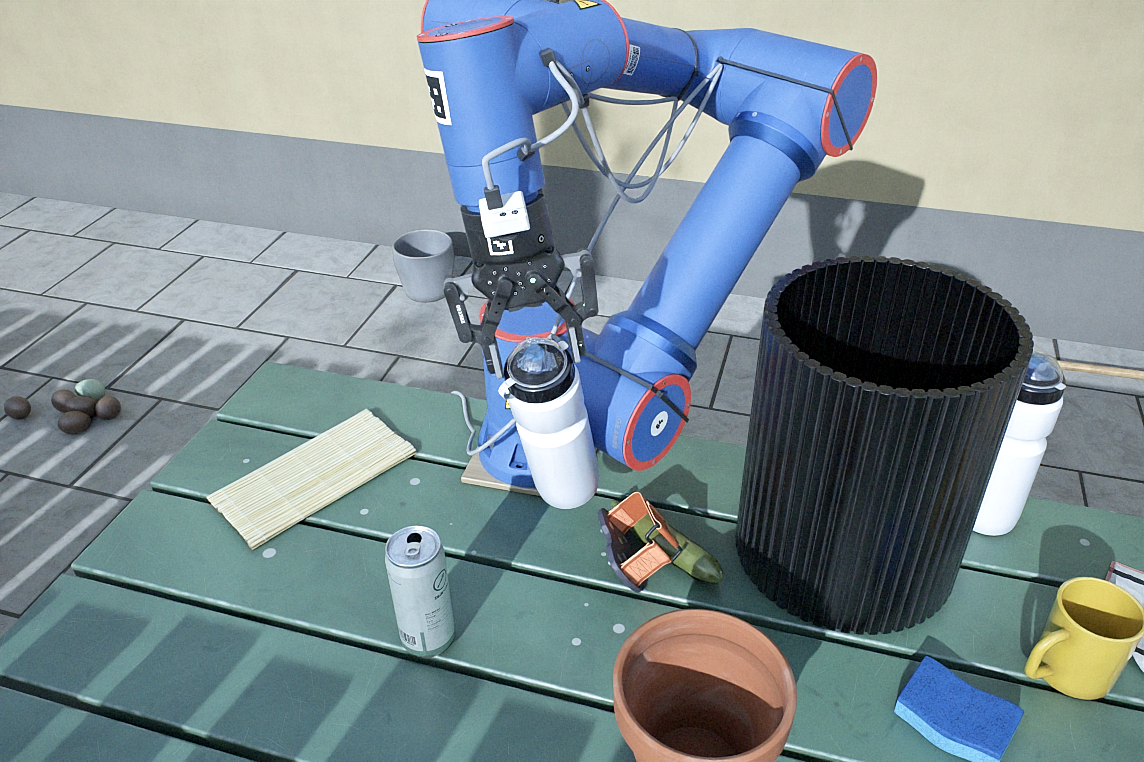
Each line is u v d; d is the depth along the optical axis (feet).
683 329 3.393
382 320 9.294
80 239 10.755
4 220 11.181
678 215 9.246
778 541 3.227
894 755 2.910
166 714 3.066
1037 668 2.984
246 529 3.677
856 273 3.301
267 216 10.771
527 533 3.693
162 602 3.442
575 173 9.307
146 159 10.803
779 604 3.369
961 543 3.149
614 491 3.879
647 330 3.342
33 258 10.411
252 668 3.205
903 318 3.384
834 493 2.949
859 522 2.971
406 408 4.341
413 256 9.718
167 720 3.049
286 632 3.324
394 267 10.128
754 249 3.507
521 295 2.778
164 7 9.577
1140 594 3.398
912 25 7.645
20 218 11.216
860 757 2.907
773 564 3.302
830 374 2.746
